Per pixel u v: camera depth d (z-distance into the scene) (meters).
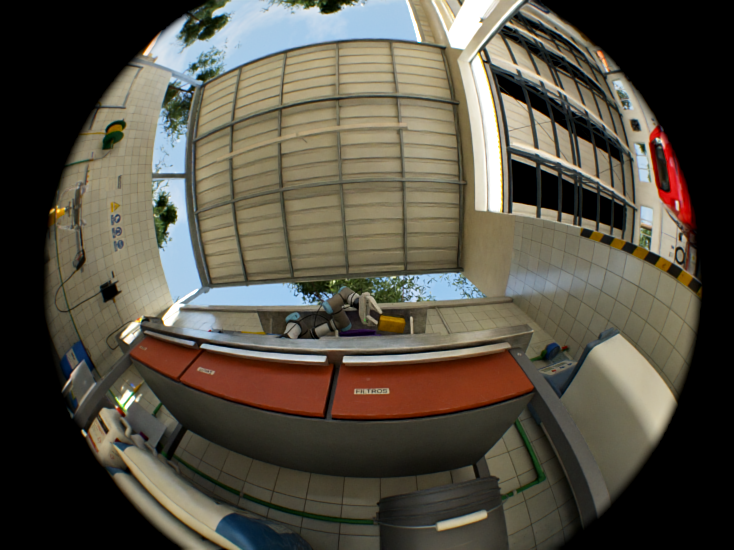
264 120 2.344
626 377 0.207
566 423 0.195
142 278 1.585
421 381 0.387
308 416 0.337
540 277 1.435
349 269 3.393
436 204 3.071
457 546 0.091
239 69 1.691
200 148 2.347
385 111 2.439
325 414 0.348
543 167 3.233
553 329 1.239
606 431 0.185
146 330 0.464
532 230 1.491
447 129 2.558
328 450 0.380
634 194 2.319
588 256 0.850
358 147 2.685
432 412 0.316
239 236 3.087
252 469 0.536
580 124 2.402
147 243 1.650
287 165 2.698
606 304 0.686
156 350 0.412
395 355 0.431
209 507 0.108
